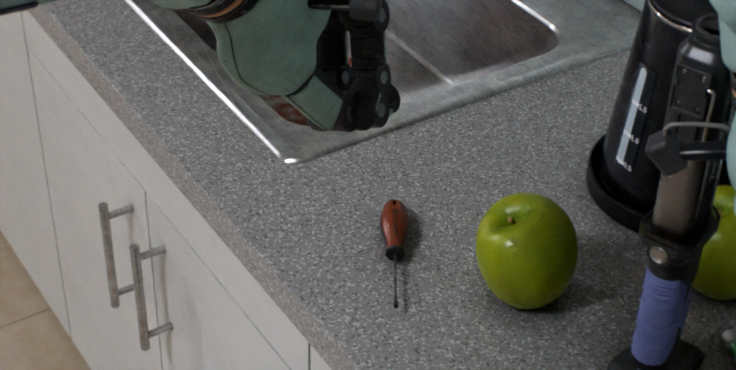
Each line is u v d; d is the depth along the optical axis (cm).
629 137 124.3
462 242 124.8
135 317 181.9
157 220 159.6
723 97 89.0
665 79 119.0
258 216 127.2
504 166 134.7
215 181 131.5
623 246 124.9
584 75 149.0
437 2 176.4
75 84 171.6
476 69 172.7
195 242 150.0
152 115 140.5
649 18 119.4
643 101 121.6
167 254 160.4
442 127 140.0
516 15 162.5
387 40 187.1
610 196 127.3
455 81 177.5
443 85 178.0
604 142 130.2
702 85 88.2
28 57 188.2
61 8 158.2
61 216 200.1
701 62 87.8
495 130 139.8
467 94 144.5
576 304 118.2
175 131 138.3
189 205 147.8
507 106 143.6
